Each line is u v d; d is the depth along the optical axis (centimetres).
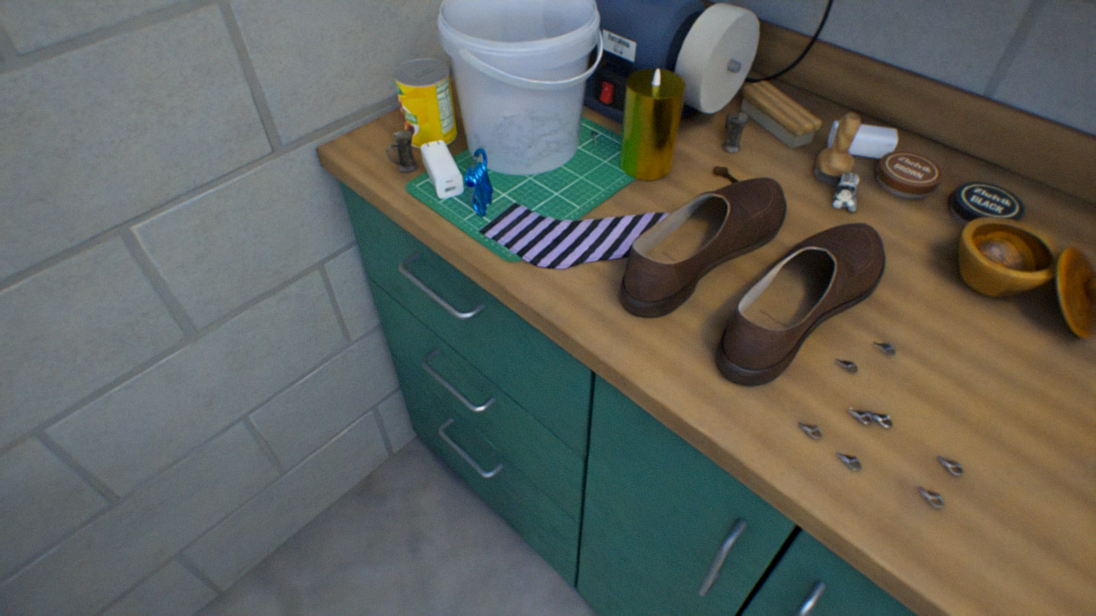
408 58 101.2
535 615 134.3
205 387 105.4
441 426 123.5
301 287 109.4
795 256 76.3
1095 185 83.0
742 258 78.0
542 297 73.9
